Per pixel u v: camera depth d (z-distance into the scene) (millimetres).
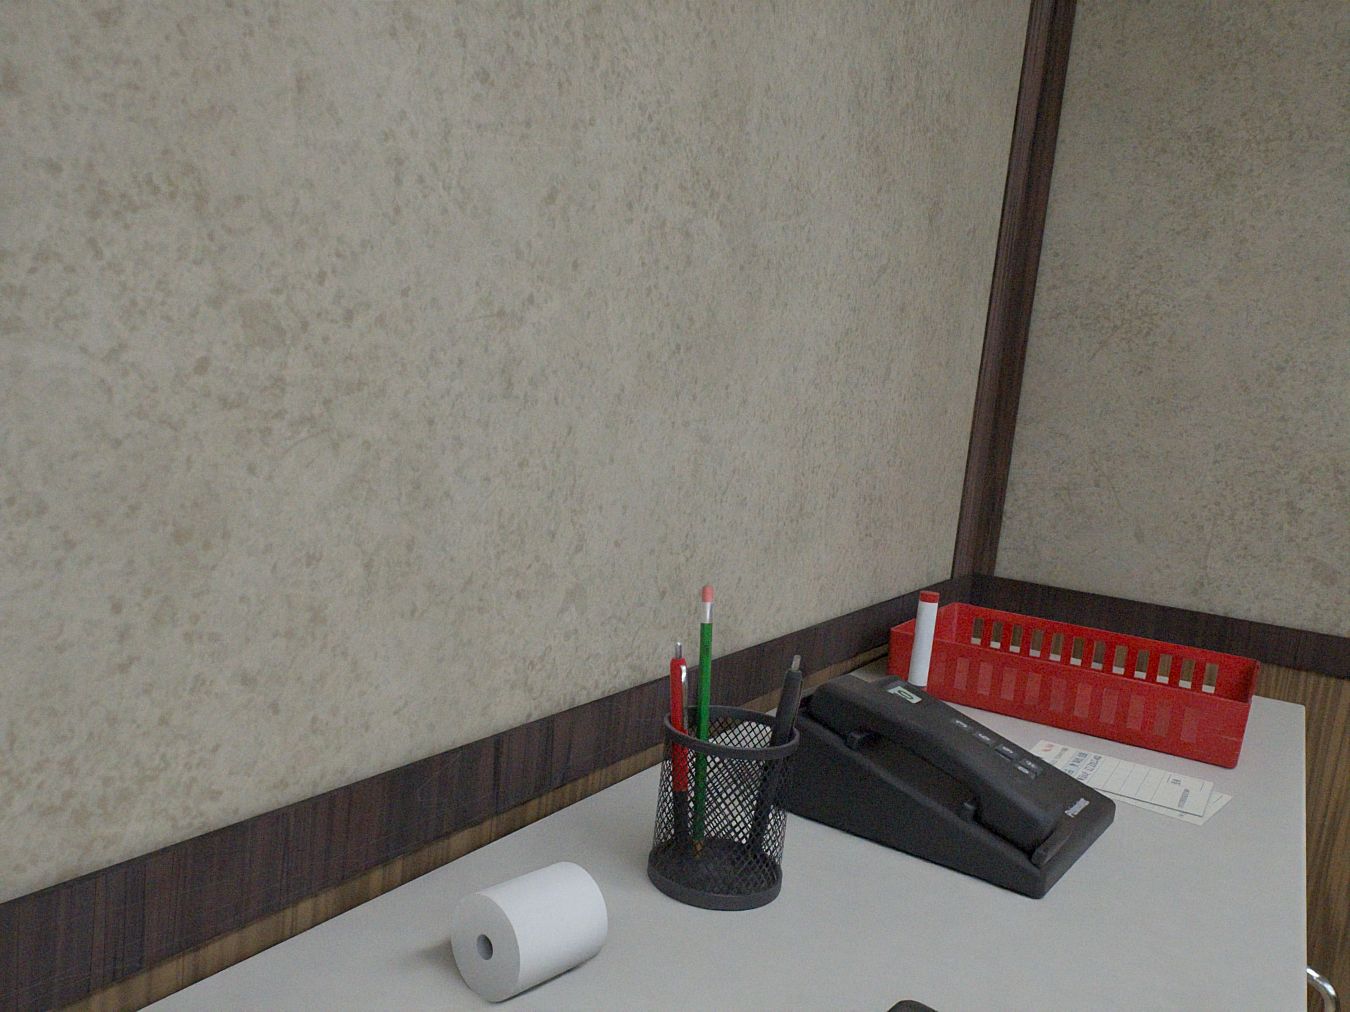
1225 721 1005
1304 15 1394
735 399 889
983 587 1628
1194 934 660
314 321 508
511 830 708
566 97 643
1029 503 1595
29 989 429
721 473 888
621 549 772
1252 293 1438
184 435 458
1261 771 1013
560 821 727
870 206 1078
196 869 490
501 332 624
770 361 935
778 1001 537
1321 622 1415
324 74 491
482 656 654
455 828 647
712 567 899
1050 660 1322
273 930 543
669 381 794
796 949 590
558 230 655
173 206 438
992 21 1327
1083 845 754
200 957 506
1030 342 1584
